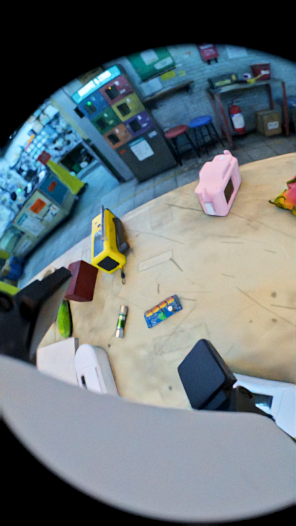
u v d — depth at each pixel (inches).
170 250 11.62
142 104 46.80
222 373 3.28
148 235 12.91
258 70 36.53
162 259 11.58
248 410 2.51
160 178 78.96
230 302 9.09
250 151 66.01
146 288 11.20
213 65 39.31
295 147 59.01
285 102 46.61
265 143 65.49
